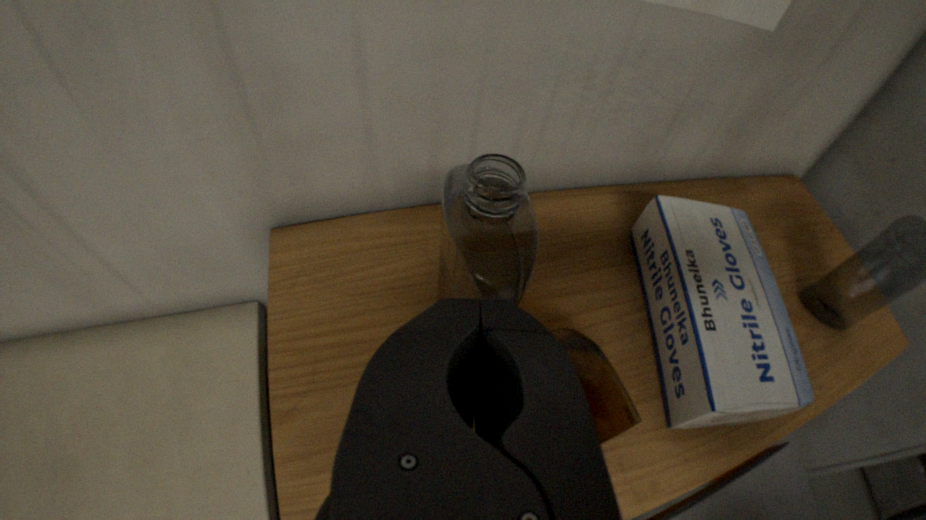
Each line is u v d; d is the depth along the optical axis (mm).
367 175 349
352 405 94
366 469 77
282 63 234
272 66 234
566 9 246
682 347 284
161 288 403
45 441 333
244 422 394
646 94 333
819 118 409
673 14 259
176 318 451
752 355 261
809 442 565
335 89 265
